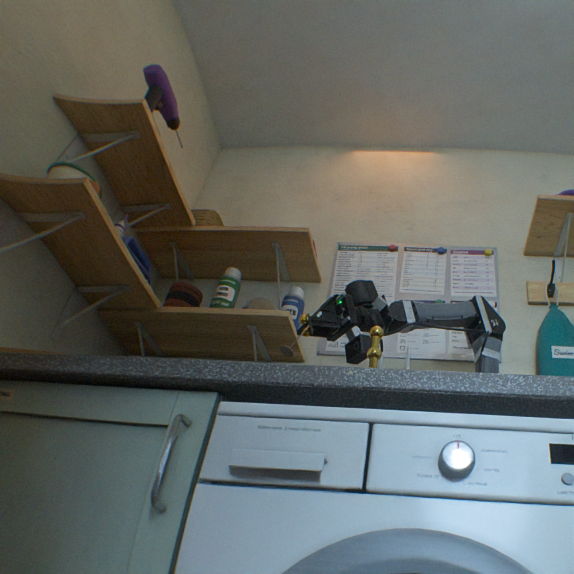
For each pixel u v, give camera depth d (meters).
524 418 0.658
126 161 1.191
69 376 0.712
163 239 1.454
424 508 0.599
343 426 0.652
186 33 1.561
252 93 1.771
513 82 1.677
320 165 1.913
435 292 1.548
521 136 1.879
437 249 1.646
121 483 0.647
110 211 1.291
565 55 1.553
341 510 0.600
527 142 1.900
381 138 1.937
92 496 0.637
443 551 0.535
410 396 0.691
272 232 1.410
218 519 0.597
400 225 1.722
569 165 1.891
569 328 1.394
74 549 0.597
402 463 0.625
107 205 1.271
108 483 0.647
